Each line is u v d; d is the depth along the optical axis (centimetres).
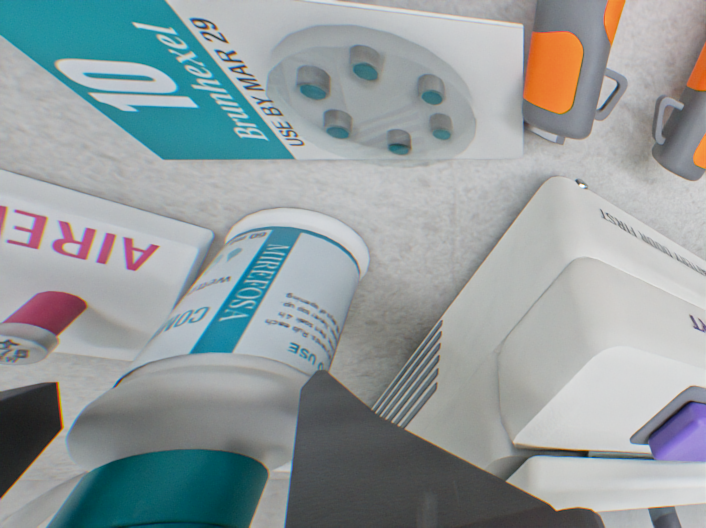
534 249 11.4
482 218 14.4
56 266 10.1
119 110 8.5
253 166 11.0
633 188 16.0
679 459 10.5
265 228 11.1
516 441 8.9
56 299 10.3
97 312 11.1
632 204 16.4
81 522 5.9
